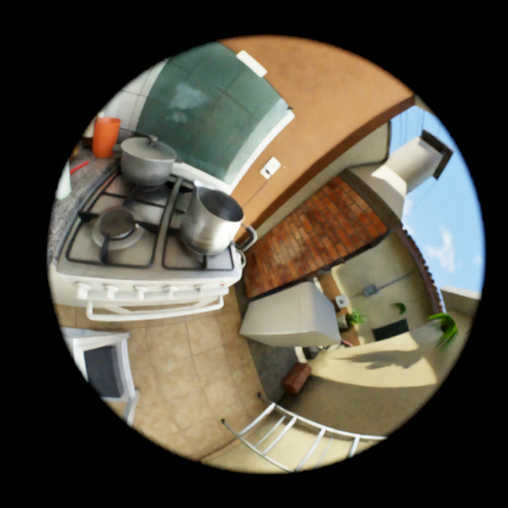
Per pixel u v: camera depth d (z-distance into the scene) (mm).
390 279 2160
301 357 1367
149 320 555
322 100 255
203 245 255
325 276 3502
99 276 103
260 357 1000
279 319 745
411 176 431
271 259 1113
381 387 398
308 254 847
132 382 207
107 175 150
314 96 241
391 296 2073
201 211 202
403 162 454
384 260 2329
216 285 375
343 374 835
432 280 1142
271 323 772
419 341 502
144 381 293
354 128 376
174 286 254
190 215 215
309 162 585
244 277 1403
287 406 657
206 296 384
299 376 957
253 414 547
